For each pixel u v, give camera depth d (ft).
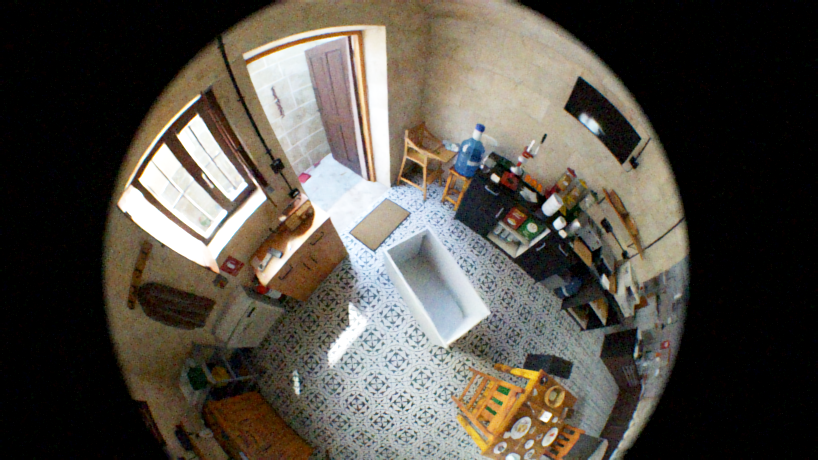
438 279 6.094
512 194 4.237
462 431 4.404
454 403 4.847
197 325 2.609
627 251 2.599
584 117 1.462
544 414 2.404
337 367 5.306
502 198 4.667
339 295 6.167
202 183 1.959
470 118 4.456
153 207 0.851
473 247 6.831
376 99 3.988
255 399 4.040
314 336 5.649
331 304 6.053
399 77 3.309
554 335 5.472
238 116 1.458
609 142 1.272
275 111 4.526
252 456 1.771
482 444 2.648
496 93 3.040
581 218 3.713
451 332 4.800
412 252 5.999
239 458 1.500
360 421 4.626
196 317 2.499
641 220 1.501
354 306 6.041
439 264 5.497
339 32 1.363
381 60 2.544
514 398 2.490
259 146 2.317
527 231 5.183
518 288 6.234
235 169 2.516
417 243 5.530
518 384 4.912
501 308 5.978
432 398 4.948
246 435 2.321
